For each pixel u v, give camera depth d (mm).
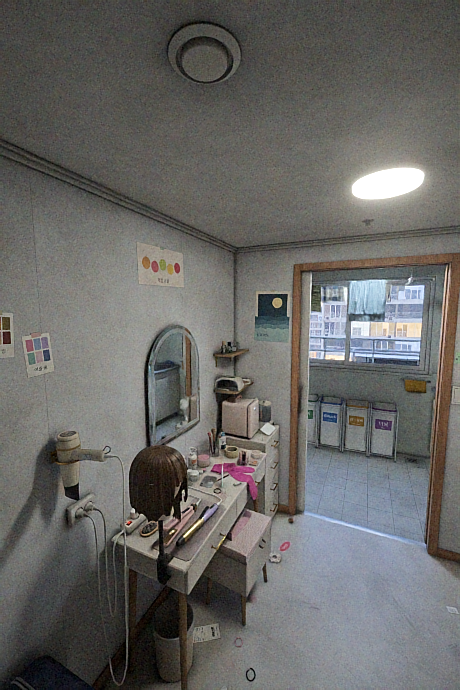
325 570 2068
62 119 829
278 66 652
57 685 1003
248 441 2277
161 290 1715
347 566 2099
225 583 1729
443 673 1481
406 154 1026
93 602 1373
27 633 1101
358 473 3286
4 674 1034
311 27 562
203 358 2193
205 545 1380
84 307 1257
